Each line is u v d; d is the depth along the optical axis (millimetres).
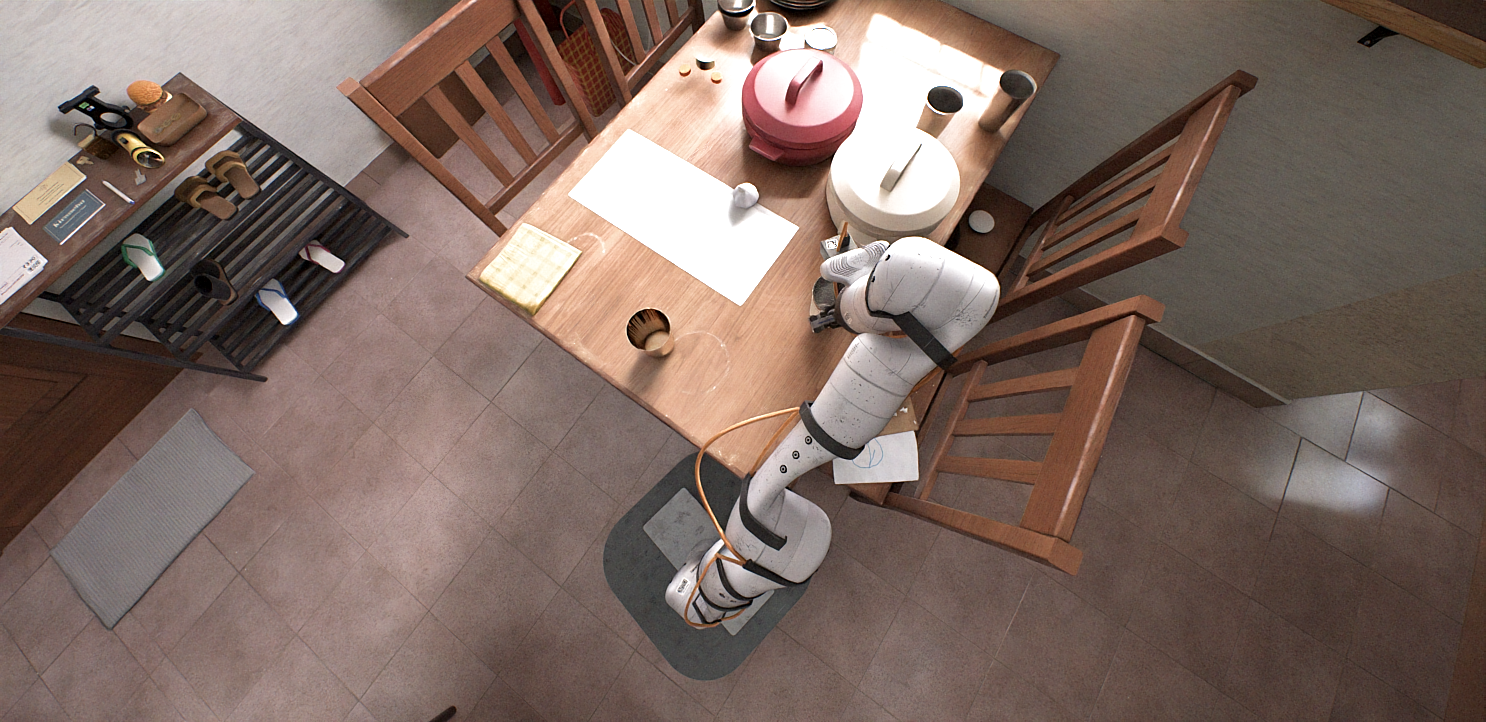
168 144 1058
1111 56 914
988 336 1531
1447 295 890
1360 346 1083
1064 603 1284
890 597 1297
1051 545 502
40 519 1392
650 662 1258
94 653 1275
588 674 1250
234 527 1379
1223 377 1417
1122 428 1431
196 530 1368
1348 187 851
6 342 1139
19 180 1019
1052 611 1278
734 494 1108
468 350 1545
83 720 1223
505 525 1372
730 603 582
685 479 1120
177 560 1352
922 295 333
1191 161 666
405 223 1704
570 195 848
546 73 1729
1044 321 1544
